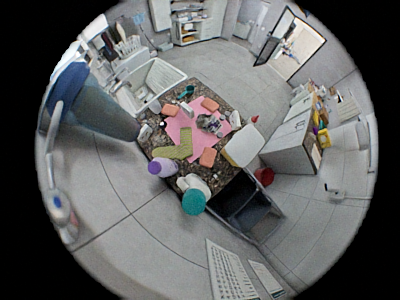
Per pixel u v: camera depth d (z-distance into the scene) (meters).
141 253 0.076
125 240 0.076
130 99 0.563
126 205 0.146
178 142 0.470
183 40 1.631
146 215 0.177
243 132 0.378
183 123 0.486
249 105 1.573
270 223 0.651
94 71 0.211
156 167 0.241
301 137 0.698
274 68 1.974
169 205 0.310
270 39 0.857
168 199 0.341
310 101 0.862
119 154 0.249
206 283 0.072
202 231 0.316
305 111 0.926
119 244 0.059
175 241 0.171
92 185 0.090
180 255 0.133
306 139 0.608
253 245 0.543
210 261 0.158
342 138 0.352
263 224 0.707
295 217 0.498
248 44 2.174
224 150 0.381
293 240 0.326
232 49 1.930
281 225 0.557
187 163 0.461
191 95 0.518
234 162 0.387
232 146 0.366
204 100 0.486
